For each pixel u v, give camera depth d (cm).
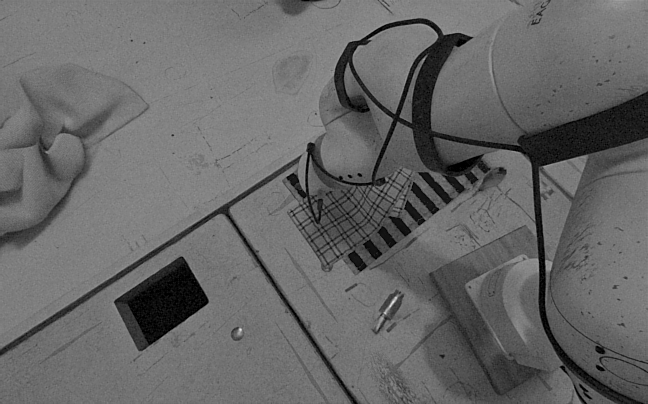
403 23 23.7
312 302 54.0
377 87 25.4
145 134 65.8
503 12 80.3
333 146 35.7
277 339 51.9
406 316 53.6
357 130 32.7
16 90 55.9
